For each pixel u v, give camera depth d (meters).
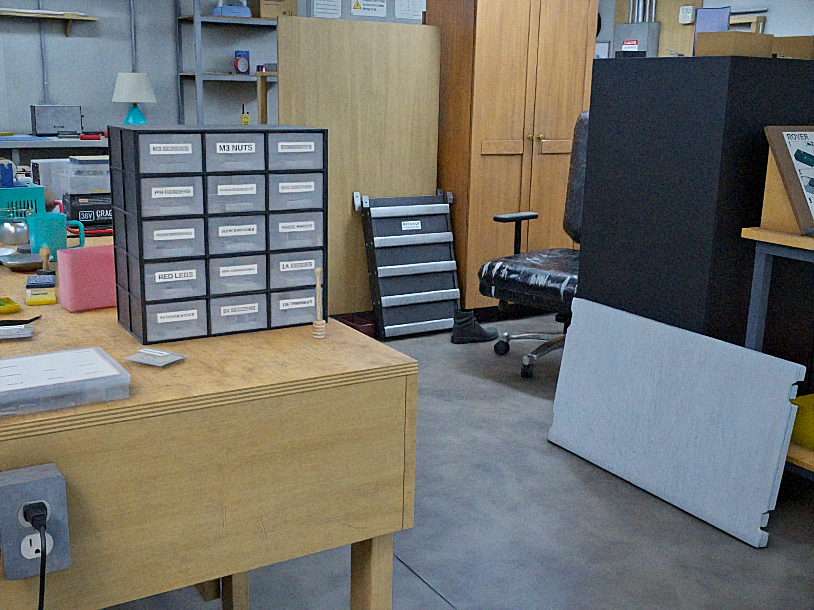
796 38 3.086
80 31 5.774
